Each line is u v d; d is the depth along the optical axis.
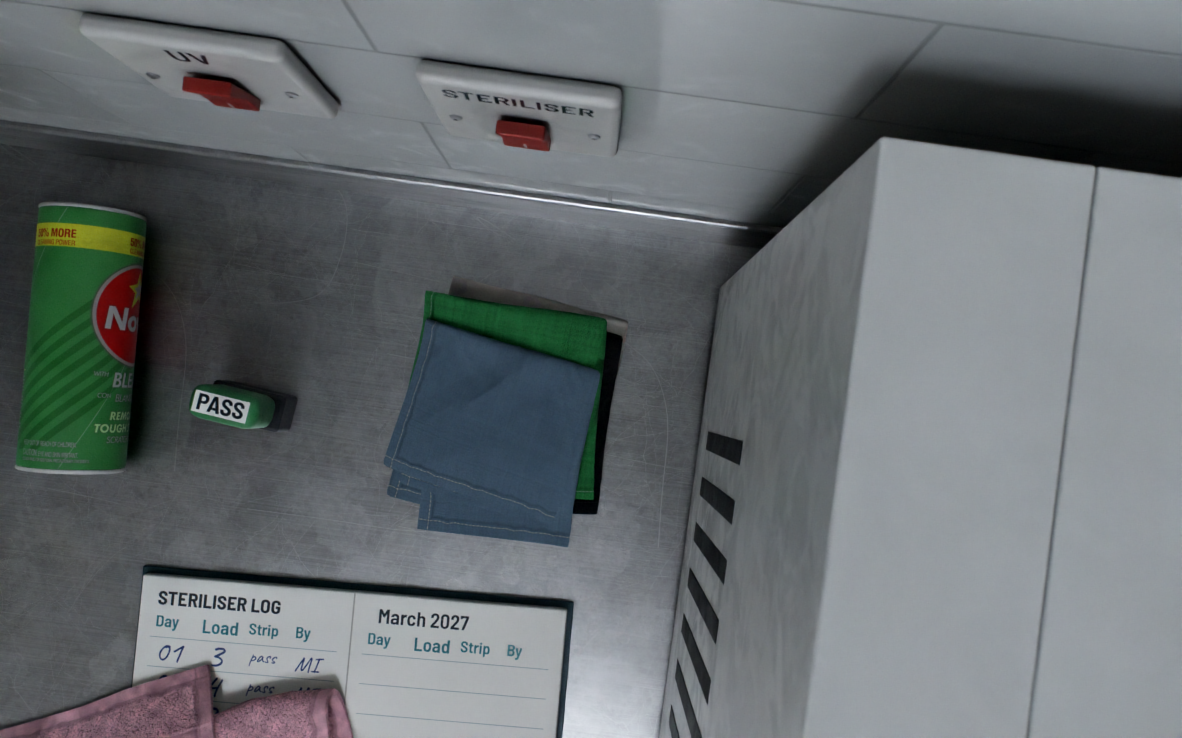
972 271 0.291
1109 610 0.288
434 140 0.530
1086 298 0.291
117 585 0.684
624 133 0.465
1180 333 0.291
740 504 0.460
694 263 0.695
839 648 0.287
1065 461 0.290
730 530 0.479
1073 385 0.291
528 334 0.674
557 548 0.687
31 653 0.682
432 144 0.540
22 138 0.663
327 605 0.674
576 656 0.685
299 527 0.687
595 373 0.666
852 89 0.363
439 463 0.677
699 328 0.693
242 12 0.371
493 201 0.656
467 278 0.693
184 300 0.692
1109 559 0.289
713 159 0.490
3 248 0.692
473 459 0.674
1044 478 0.289
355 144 0.566
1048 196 0.292
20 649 0.682
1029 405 0.290
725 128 0.435
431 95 0.411
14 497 0.686
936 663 0.287
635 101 0.414
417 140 0.535
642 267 0.695
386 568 0.686
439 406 0.675
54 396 0.623
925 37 0.308
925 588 0.288
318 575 0.685
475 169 0.588
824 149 0.446
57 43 0.446
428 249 0.694
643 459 0.690
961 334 0.291
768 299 0.461
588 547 0.687
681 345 0.693
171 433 0.688
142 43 0.395
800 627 0.308
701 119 0.426
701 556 0.577
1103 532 0.289
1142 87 0.324
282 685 0.671
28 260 0.692
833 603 0.288
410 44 0.381
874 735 0.286
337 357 0.691
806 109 0.393
